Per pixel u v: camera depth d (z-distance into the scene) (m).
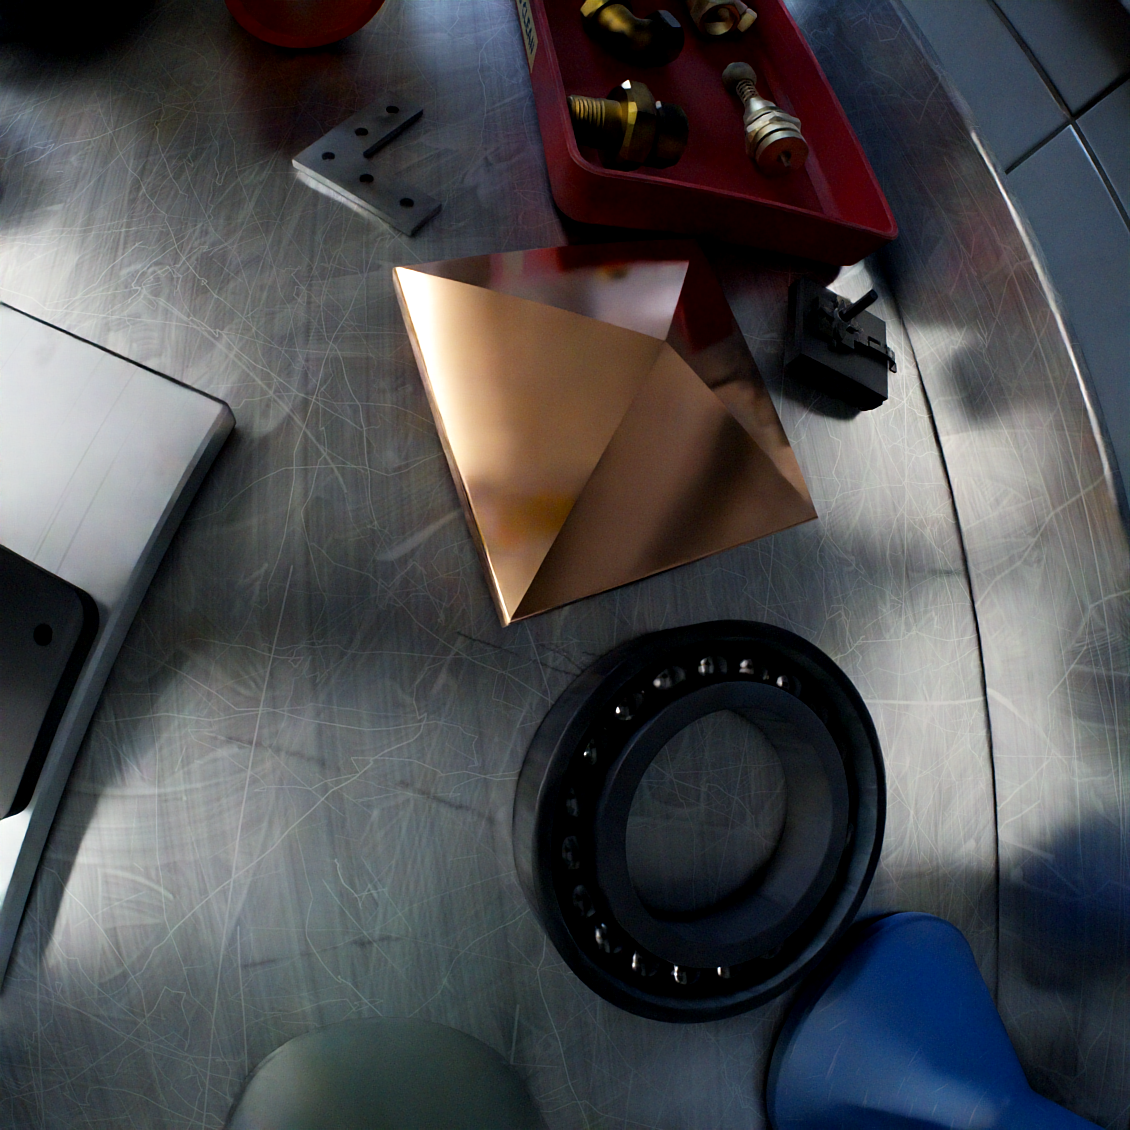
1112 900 0.169
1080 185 0.178
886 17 0.232
